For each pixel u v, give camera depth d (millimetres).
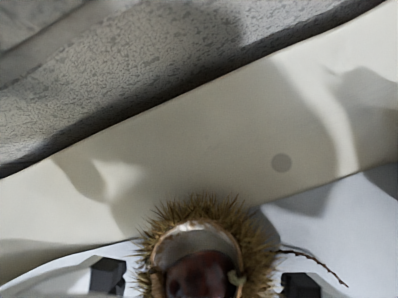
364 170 94
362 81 94
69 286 67
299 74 102
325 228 98
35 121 121
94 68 94
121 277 83
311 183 101
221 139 112
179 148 119
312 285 73
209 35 101
